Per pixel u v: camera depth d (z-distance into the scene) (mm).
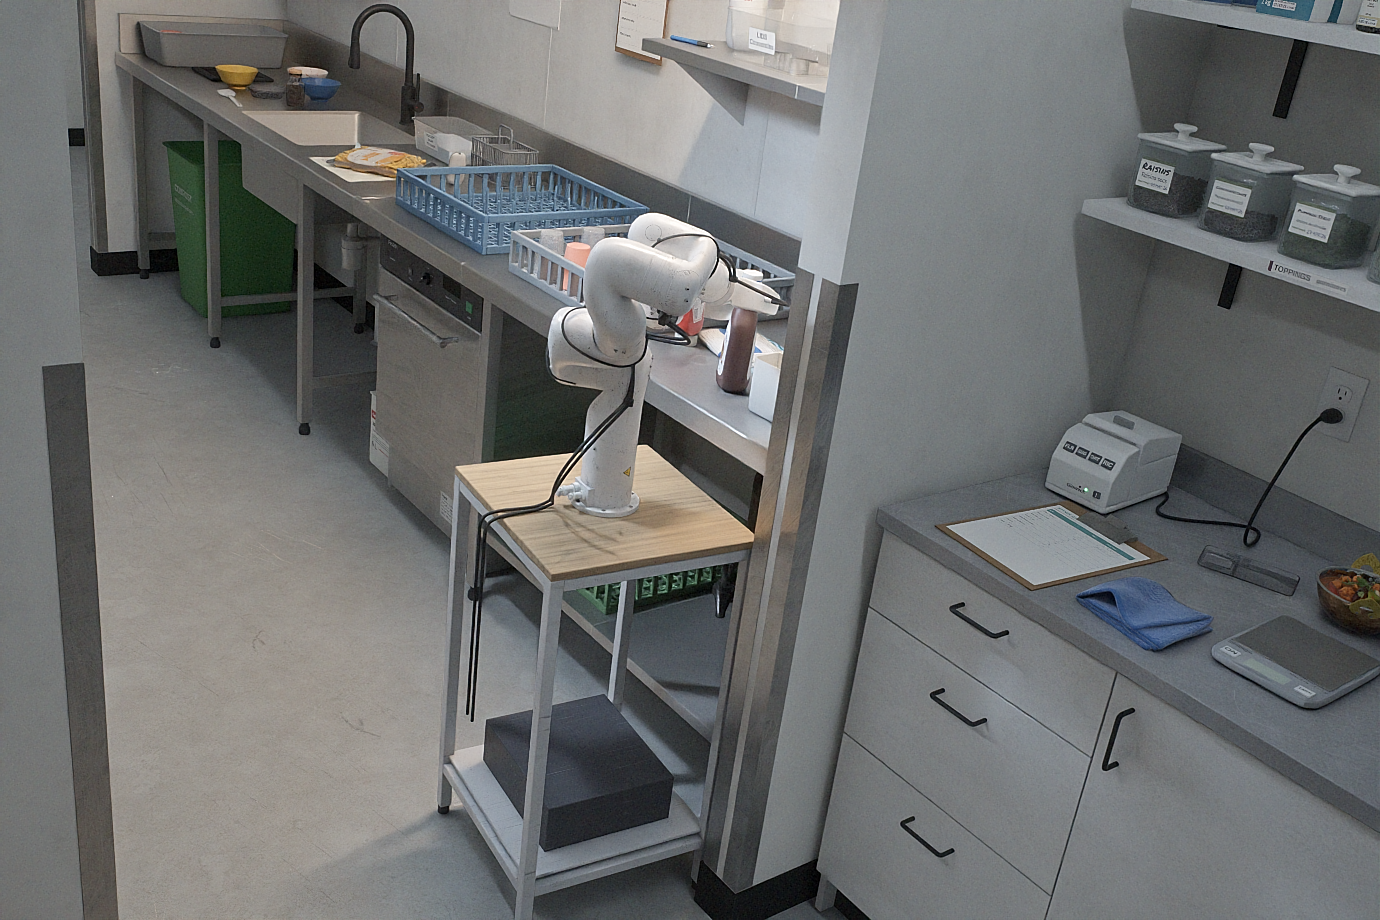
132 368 4795
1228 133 2398
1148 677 1930
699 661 3041
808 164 3270
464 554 2583
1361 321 2260
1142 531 2366
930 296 2228
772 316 3182
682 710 2878
